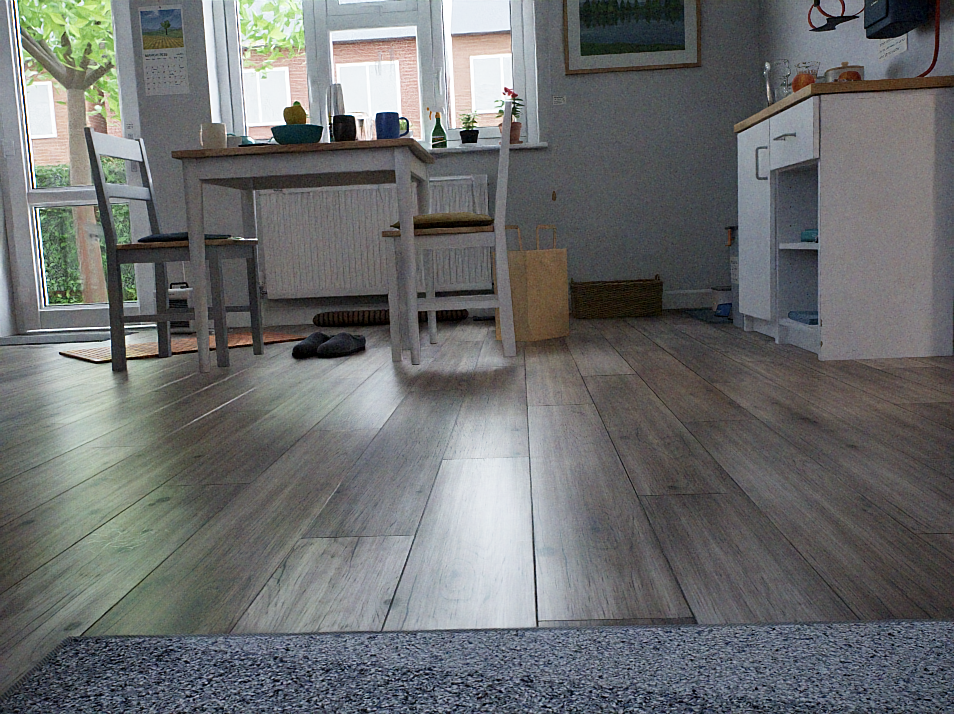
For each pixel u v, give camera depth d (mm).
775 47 4314
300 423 2046
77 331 5114
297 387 2599
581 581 1021
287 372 2938
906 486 1331
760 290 3194
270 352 3561
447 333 3995
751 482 1391
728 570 1032
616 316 4394
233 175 2938
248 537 1237
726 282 4752
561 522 1238
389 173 3523
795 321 2939
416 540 1191
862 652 792
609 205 4736
